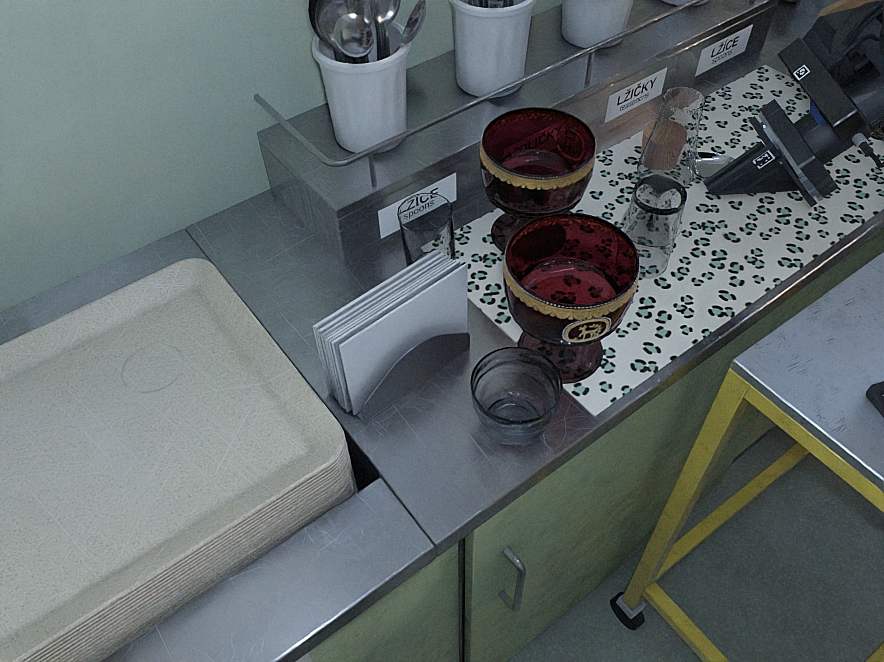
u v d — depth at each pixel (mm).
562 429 766
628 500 1103
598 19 1024
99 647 640
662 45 1065
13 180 807
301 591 664
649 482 1115
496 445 756
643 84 1074
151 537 662
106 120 829
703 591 1494
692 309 864
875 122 760
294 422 736
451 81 1017
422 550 686
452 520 704
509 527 830
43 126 791
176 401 756
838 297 878
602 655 1420
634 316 859
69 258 907
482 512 711
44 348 797
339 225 869
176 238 966
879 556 1532
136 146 870
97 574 641
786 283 891
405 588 798
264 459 710
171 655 631
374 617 794
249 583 670
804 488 1635
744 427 1302
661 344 832
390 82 848
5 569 646
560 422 772
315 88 974
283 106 961
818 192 808
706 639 1240
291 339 852
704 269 905
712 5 1137
